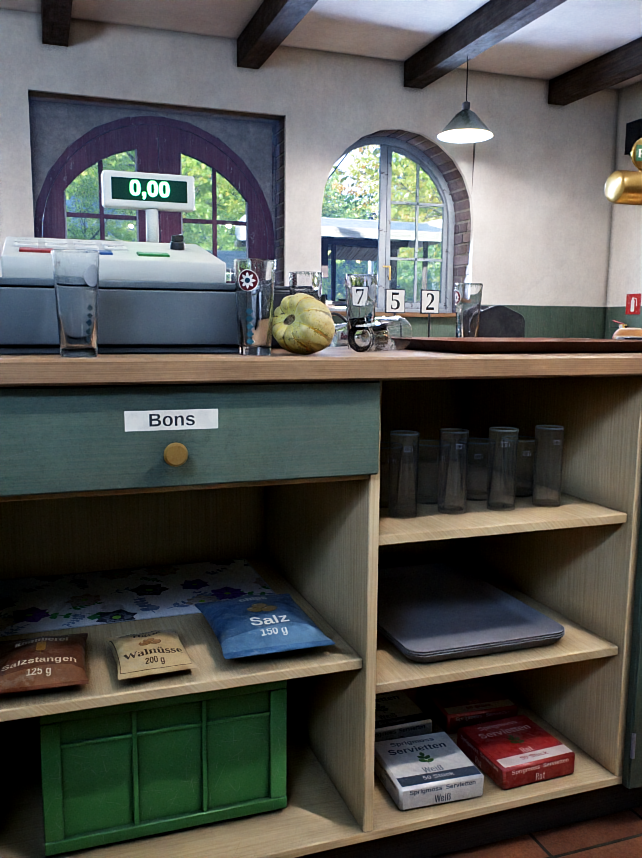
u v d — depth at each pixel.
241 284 1.167
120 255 1.258
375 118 5.278
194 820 1.323
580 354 1.343
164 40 4.769
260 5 4.379
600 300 6.082
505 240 5.734
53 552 1.707
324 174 5.215
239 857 1.265
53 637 1.280
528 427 1.725
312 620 1.464
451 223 5.869
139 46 4.727
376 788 1.457
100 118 4.950
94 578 1.691
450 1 4.303
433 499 1.542
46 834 1.243
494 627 1.529
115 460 1.084
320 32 4.776
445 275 5.932
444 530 1.316
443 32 4.759
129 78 4.733
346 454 1.198
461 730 1.582
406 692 1.838
